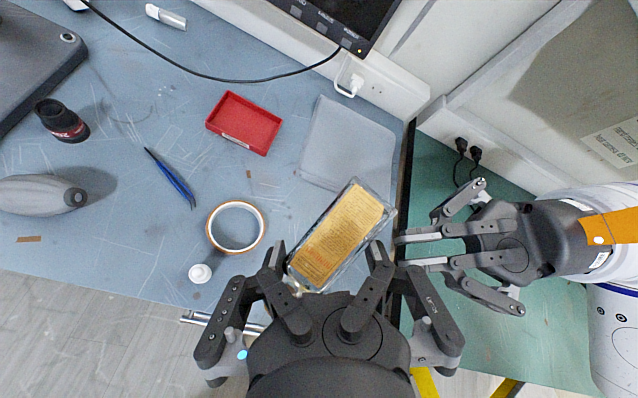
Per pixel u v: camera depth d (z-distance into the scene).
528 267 0.206
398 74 0.532
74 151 0.323
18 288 0.772
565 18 0.380
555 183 0.705
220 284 0.343
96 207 0.314
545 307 0.623
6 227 0.275
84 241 0.298
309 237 0.182
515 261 0.197
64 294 0.809
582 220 0.193
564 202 0.214
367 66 0.514
